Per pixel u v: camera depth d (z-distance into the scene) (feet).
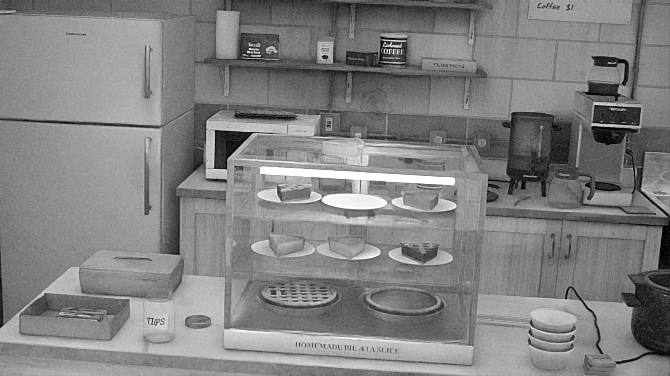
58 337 8.000
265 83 15.561
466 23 15.131
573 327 7.868
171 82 13.752
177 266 9.324
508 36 15.138
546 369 7.801
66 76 13.185
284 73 15.503
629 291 13.889
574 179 13.650
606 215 13.549
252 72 15.536
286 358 7.804
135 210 13.539
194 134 15.826
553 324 7.646
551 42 15.105
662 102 15.186
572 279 13.909
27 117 13.352
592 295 13.941
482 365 7.845
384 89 15.449
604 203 13.900
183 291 9.339
